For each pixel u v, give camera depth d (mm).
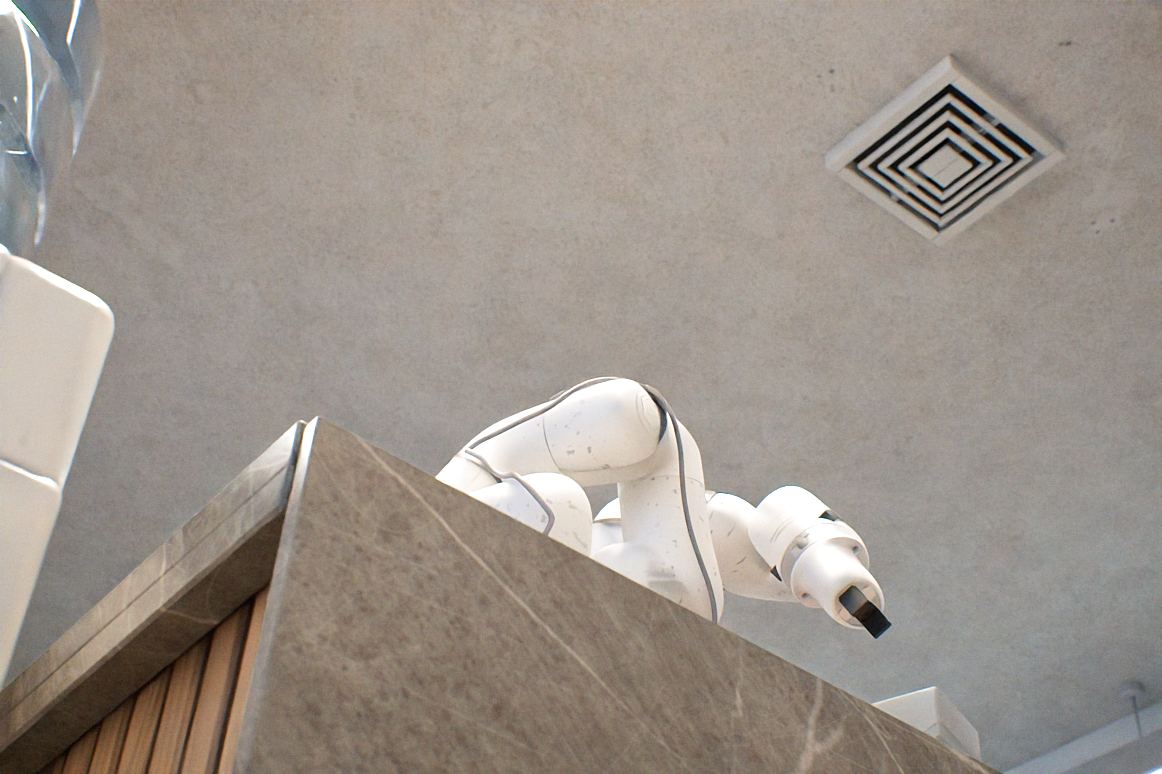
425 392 3766
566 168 3262
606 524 1752
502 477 1359
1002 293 3444
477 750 801
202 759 839
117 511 4154
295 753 734
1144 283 3402
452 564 853
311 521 808
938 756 1033
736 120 3153
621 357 3647
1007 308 3475
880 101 3102
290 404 3821
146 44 3097
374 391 3773
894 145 3171
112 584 4388
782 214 3319
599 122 3174
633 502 1524
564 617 885
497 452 1500
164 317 3632
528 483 1302
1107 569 4109
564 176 3277
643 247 3404
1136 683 4455
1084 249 3343
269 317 3614
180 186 3351
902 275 3422
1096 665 4416
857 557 1559
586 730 853
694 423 3794
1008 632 4328
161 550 939
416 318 3592
